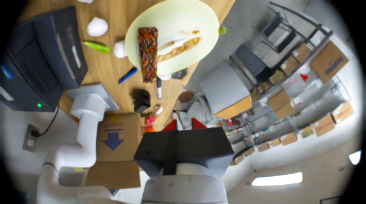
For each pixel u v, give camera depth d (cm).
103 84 28.9
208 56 130.4
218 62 144.4
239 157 209.3
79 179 33.0
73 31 9.1
